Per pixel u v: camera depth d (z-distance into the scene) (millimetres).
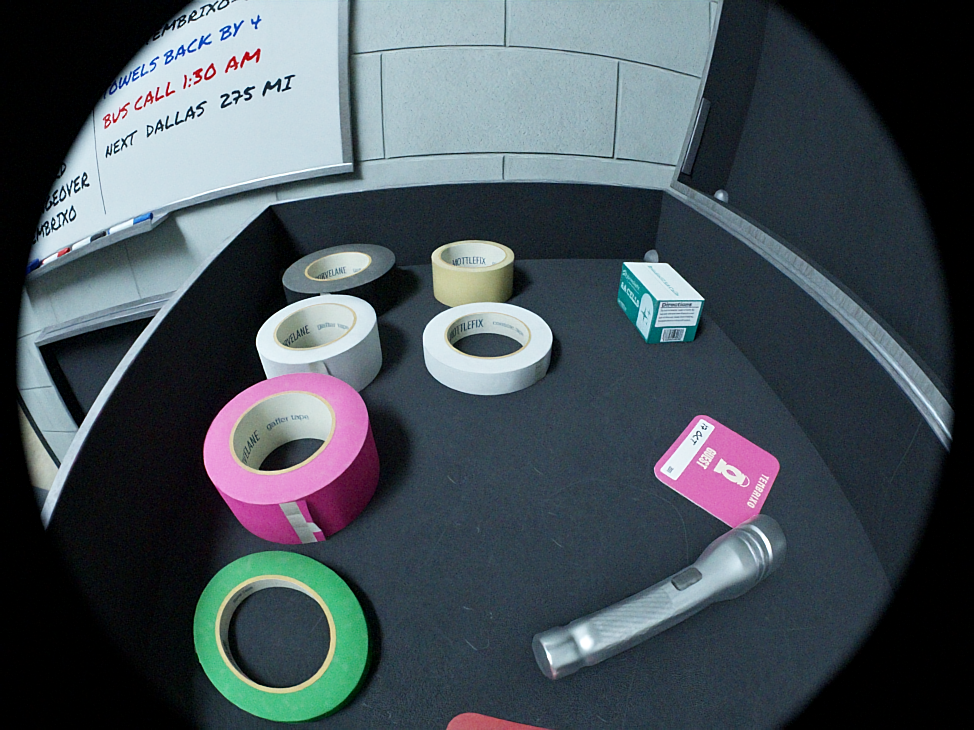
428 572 243
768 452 312
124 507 188
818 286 311
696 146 514
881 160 256
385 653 197
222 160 585
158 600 191
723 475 296
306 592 220
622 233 598
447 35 538
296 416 316
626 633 181
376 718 162
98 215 557
